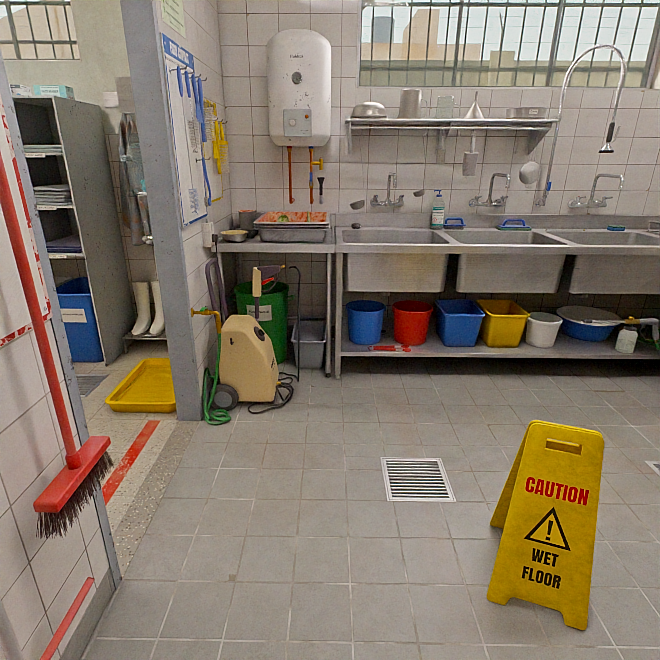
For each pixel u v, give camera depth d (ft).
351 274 8.978
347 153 10.079
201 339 8.195
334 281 11.221
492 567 5.281
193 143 7.456
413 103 9.004
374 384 9.487
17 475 3.383
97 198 9.716
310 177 9.506
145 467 6.932
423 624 4.635
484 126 9.858
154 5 5.853
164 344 11.419
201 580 5.104
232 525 5.857
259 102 9.737
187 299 7.326
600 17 9.387
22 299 3.351
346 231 10.314
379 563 5.324
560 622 4.663
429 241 10.352
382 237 10.354
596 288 9.029
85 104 9.206
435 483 6.673
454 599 4.898
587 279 8.956
